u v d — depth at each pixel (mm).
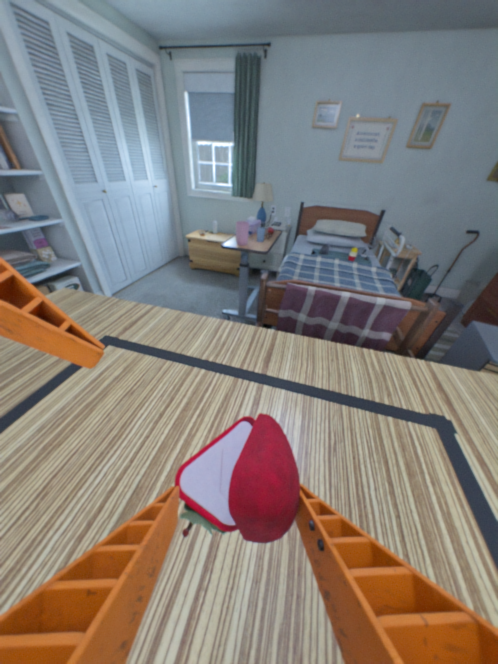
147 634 263
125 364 601
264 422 125
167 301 2446
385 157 2340
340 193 2624
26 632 52
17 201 1712
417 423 510
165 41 2286
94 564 68
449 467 436
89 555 67
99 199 2099
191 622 272
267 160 2632
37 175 1624
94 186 2026
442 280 2671
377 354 696
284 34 2030
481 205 2352
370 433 484
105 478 387
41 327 87
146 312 807
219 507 118
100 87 1896
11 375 550
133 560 65
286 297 941
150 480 389
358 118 2214
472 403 565
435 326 1108
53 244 1999
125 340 678
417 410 538
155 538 80
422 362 679
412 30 1842
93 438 440
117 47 1959
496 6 1526
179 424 474
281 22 1864
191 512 117
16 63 1357
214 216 3180
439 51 1873
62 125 1702
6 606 273
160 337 700
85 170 1938
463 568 324
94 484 379
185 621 272
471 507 385
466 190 2317
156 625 269
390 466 431
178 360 624
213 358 639
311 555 87
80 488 374
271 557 321
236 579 302
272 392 556
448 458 450
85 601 56
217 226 3252
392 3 1568
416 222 2587
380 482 408
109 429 457
